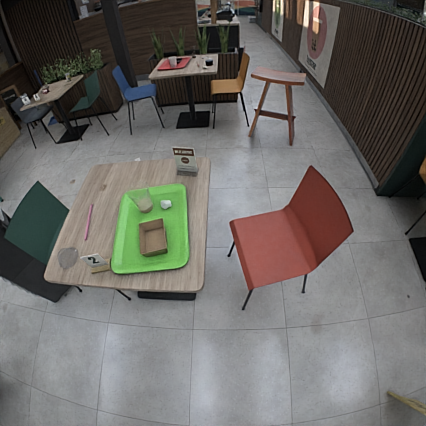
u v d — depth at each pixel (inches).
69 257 32.22
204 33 91.32
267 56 173.91
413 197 73.17
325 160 85.90
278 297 55.61
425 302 49.82
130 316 53.81
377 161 71.98
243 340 49.82
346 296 54.20
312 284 57.00
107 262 31.11
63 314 53.47
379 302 52.10
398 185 68.43
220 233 67.78
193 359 47.55
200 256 31.80
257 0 273.63
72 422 36.19
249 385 43.56
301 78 69.89
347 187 76.92
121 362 46.80
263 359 46.90
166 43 128.13
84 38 116.47
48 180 87.67
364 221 67.86
